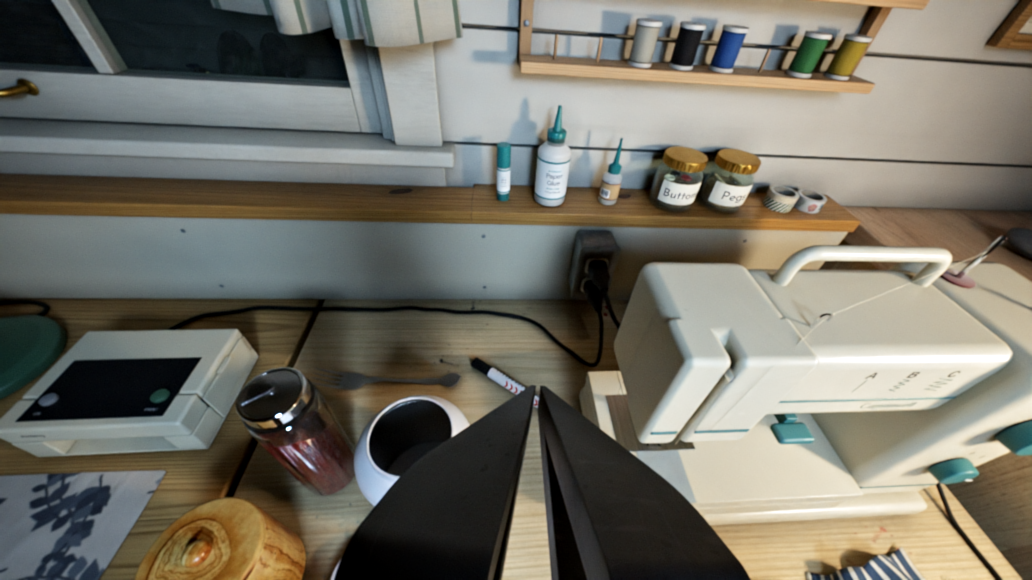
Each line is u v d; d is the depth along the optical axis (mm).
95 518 381
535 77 481
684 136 549
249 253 550
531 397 110
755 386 257
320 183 547
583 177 585
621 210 549
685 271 299
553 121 522
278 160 501
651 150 569
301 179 545
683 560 51
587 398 463
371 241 549
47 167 510
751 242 596
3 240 509
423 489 61
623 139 546
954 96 533
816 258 283
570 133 535
